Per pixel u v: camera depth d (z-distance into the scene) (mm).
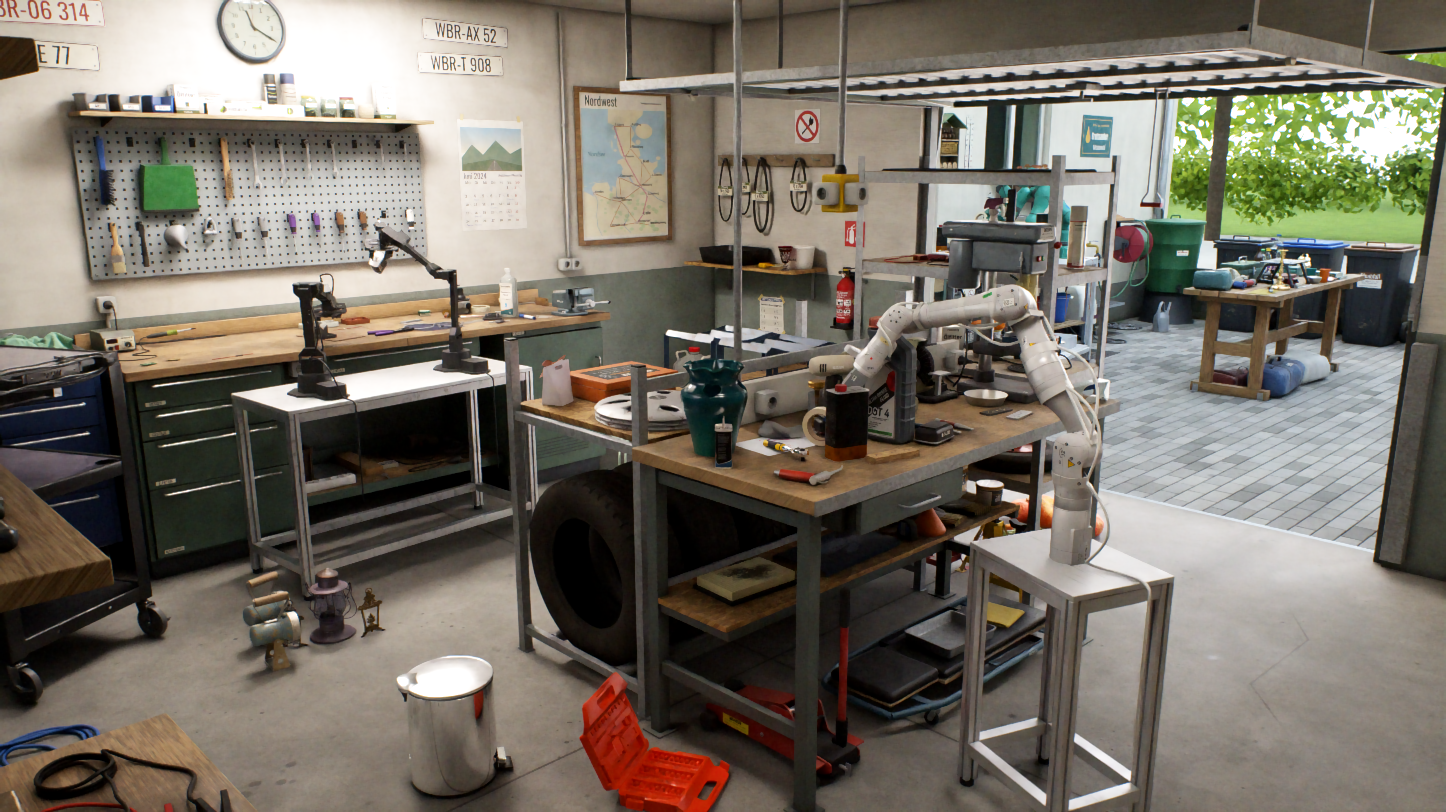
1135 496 5556
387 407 5729
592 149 6370
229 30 4849
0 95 4309
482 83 5800
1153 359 9357
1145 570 2647
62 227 4538
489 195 5944
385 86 5316
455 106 5712
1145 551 4778
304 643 3877
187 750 1594
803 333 4577
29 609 3696
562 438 5765
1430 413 4372
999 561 2738
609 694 3023
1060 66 3828
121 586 3893
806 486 2710
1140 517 5231
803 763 2819
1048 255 3806
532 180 6124
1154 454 6348
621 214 6604
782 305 6852
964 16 5585
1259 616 4099
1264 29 2773
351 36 5260
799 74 3731
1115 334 10653
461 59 5686
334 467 5390
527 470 5014
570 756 3142
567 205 6295
